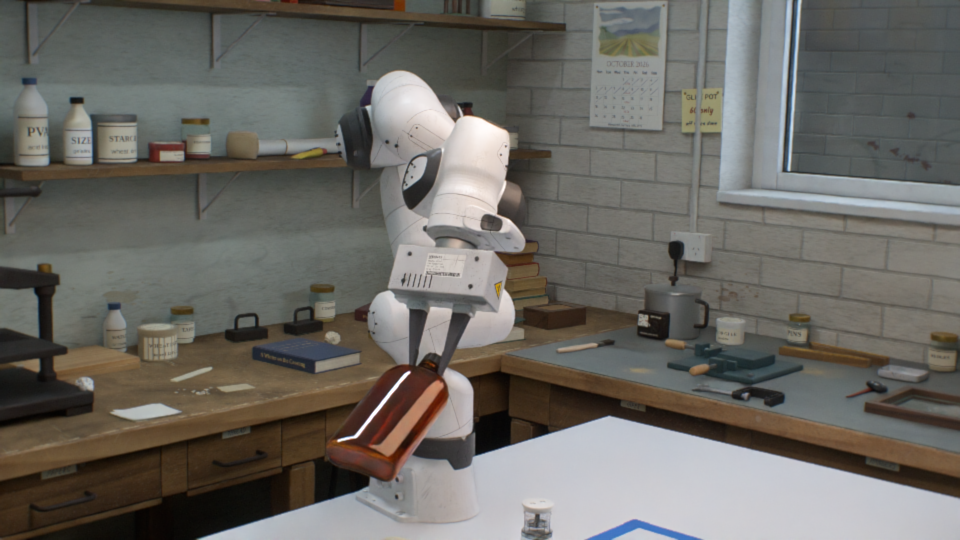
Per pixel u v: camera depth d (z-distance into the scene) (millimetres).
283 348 3064
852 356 3200
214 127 3307
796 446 2706
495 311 1713
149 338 3022
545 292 3906
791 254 3468
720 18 3549
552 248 4033
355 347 3249
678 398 2869
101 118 2929
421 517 2150
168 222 3241
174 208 3249
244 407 2660
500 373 3275
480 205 1724
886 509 2280
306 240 3575
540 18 3979
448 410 2138
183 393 2746
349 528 2115
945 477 2491
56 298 3041
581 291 3970
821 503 2303
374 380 2922
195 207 3294
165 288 3258
